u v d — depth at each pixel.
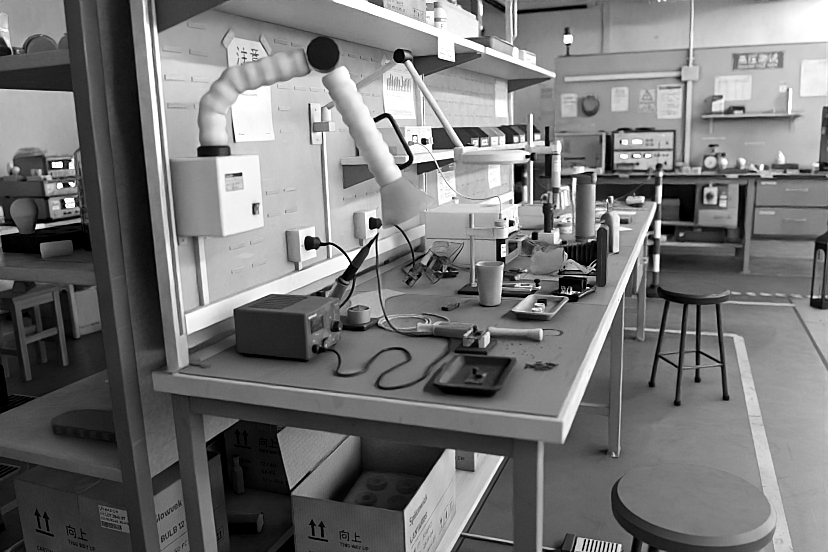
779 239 7.156
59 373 3.678
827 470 2.377
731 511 1.263
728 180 5.520
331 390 1.145
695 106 6.119
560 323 1.492
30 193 4.157
